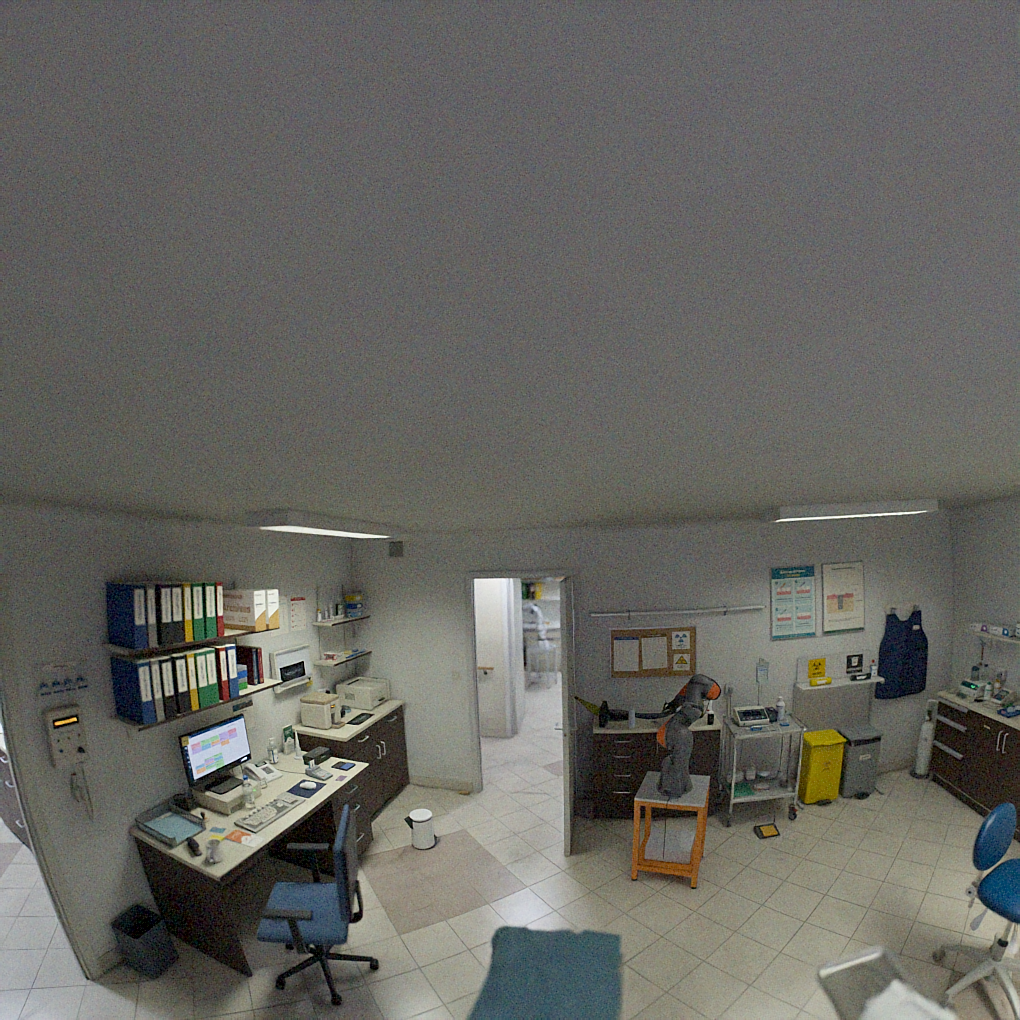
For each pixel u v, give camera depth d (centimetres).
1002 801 176.2
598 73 18.3
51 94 10.8
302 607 342.3
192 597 204.1
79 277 27.2
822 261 33.9
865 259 32.2
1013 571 235.0
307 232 30.4
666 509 264.4
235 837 174.1
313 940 139.2
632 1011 133.6
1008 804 109.6
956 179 19.5
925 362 51.5
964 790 219.5
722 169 25.0
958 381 56.2
